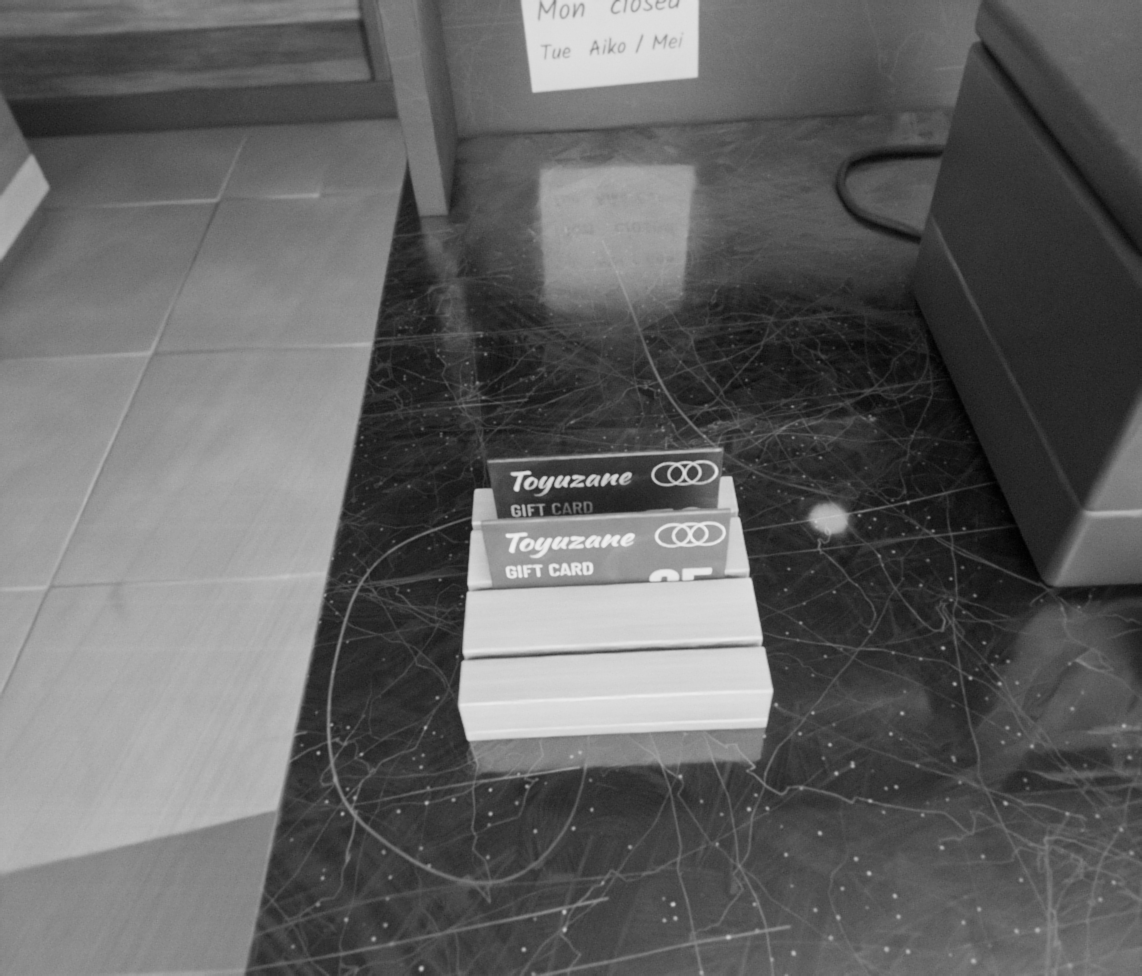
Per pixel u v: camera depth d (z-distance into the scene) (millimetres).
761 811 312
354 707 345
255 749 1345
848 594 369
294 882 304
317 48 2508
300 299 2080
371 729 339
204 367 1935
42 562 1601
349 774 328
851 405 442
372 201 2347
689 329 487
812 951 282
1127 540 339
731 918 290
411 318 504
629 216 562
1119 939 280
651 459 344
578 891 297
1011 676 341
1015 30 364
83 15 2431
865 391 448
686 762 324
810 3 583
